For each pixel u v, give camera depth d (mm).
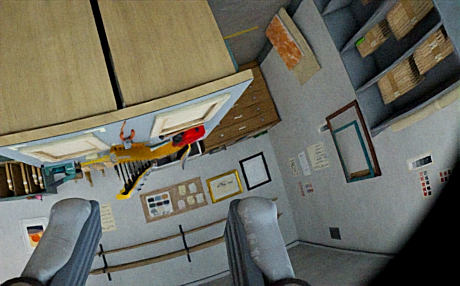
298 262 2604
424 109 1235
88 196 4160
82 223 80
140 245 3575
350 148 2249
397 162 1581
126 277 3478
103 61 1380
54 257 66
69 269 63
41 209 4115
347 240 2141
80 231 77
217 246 3539
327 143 2656
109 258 3657
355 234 2018
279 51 3287
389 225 1533
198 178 4083
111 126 1262
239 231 70
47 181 3967
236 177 3991
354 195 2134
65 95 1327
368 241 1779
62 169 1864
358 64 1883
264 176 3923
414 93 1438
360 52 1921
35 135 1227
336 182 2473
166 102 1232
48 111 1301
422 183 1252
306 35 2857
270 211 73
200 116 1540
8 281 56
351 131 2235
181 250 3548
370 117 1682
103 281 3476
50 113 1296
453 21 946
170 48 1370
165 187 4085
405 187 1438
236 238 69
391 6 1475
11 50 1456
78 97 1317
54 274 61
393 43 1641
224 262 3391
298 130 3285
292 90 3331
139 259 3604
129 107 1242
